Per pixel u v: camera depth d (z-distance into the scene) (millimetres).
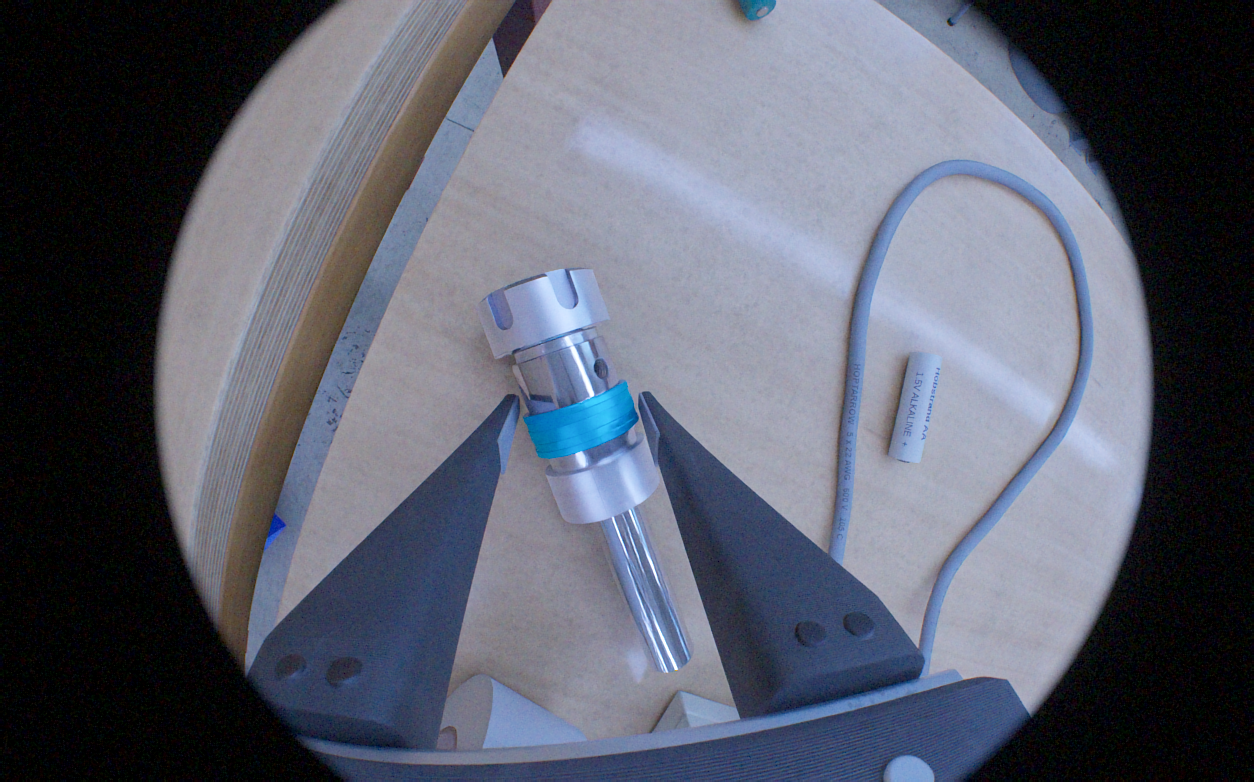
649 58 169
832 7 179
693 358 181
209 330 123
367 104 134
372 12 123
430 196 973
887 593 207
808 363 190
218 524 145
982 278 202
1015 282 206
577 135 167
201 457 126
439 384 166
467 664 176
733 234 180
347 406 161
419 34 139
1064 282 212
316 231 142
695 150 175
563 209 168
